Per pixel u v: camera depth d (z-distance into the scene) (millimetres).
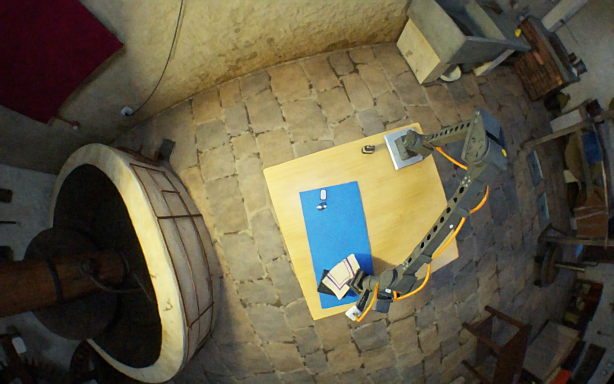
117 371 985
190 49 1159
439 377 1211
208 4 868
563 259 1313
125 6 562
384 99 1671
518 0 822
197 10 874
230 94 1696
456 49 1026
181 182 1580
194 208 1511
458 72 1628
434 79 1645
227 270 1474
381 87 1691
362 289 580
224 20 1044
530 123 1654
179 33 977
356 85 1692
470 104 1674
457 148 1601
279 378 1292
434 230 411
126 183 976
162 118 1679
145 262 1344
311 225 815
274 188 843
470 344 1267
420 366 1267
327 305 761
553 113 1656
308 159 859
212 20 1003
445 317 1357
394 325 1374
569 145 904
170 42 1008
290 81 1704
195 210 1507
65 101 779
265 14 1117
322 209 822
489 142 279
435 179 840
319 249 800
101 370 764
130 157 1177
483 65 1550
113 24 610
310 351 1349
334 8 1209
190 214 1376
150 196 1043
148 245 917
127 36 756
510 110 1674
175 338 825
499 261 1416
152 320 1251
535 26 1023
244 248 1498
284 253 1495
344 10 1246
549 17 820
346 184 838
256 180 1578
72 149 1278
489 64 1458
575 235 1349
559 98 1473
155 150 1513
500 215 1492
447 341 1303
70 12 299
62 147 1132
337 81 1699
